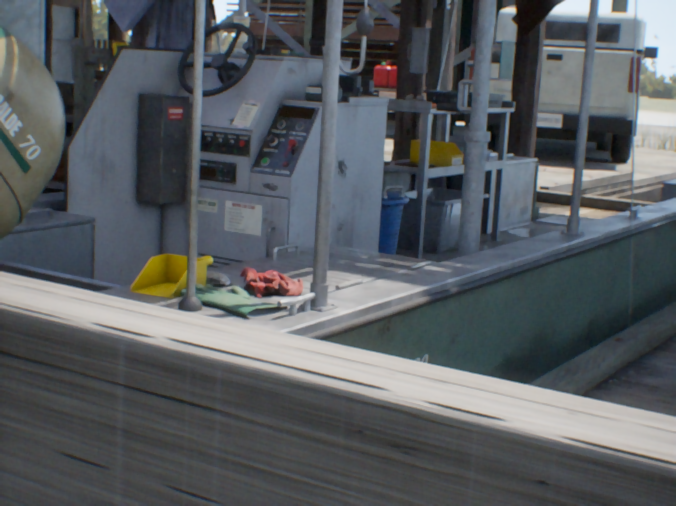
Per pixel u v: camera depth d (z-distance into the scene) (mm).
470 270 3240
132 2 5095
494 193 7017
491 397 299
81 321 360
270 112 4387
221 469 332
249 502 328
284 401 316
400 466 298
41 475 375
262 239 4319
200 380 332
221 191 4399
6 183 2683
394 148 9426
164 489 346
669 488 259
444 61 7503
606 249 4313
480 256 3490
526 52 8952
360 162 4651
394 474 299
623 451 267
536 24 8797
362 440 304
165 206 4581
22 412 377
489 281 3269
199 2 2424
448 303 3148
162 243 4614
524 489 279
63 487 370
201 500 338
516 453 279
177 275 2816
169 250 4598
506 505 282
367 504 305
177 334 346
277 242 4282
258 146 4351
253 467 325
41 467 375
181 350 337
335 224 4549
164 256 2809
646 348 4180
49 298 385
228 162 4376
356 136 4593
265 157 4332
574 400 301
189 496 340
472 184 3603
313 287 2615
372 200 4782
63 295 391
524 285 3640
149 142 4372
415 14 9180
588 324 4403
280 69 4404
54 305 375
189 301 2530
